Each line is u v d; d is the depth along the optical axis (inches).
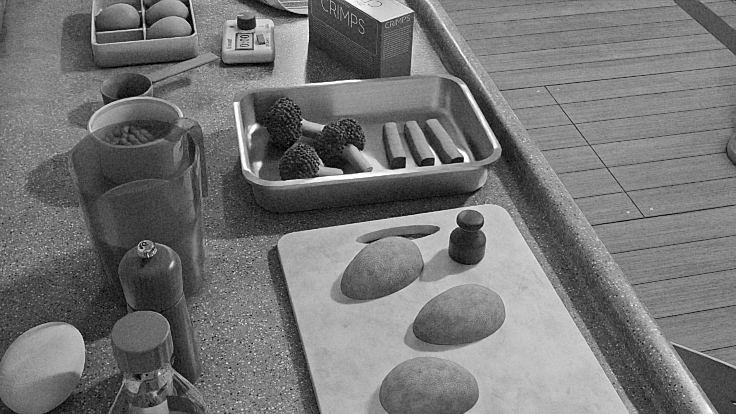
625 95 112.09
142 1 46.40
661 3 133.67
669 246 88.99
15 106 39.81
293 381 27.65
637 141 103.87
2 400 25.88
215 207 34.42
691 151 102.49
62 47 44.22
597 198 94.99
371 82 38.78
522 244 32.45
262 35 43.60
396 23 40.09
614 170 99.14
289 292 30.23
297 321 29.14
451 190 35.04
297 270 31.05
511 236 32.79
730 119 108.19
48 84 41.38
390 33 40.18
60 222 33.48
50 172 35.96
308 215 34.17
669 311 81.68
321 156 35.72
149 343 17.92
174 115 36.30
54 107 39.82
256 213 34.19
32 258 31.85
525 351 28.30
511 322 29.30
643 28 126.96
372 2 41.02
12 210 33.98
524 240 32.64
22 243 32.48
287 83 41.97
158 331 18.19
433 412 25.81
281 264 31.46
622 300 29.21
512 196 35.43
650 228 91.18
